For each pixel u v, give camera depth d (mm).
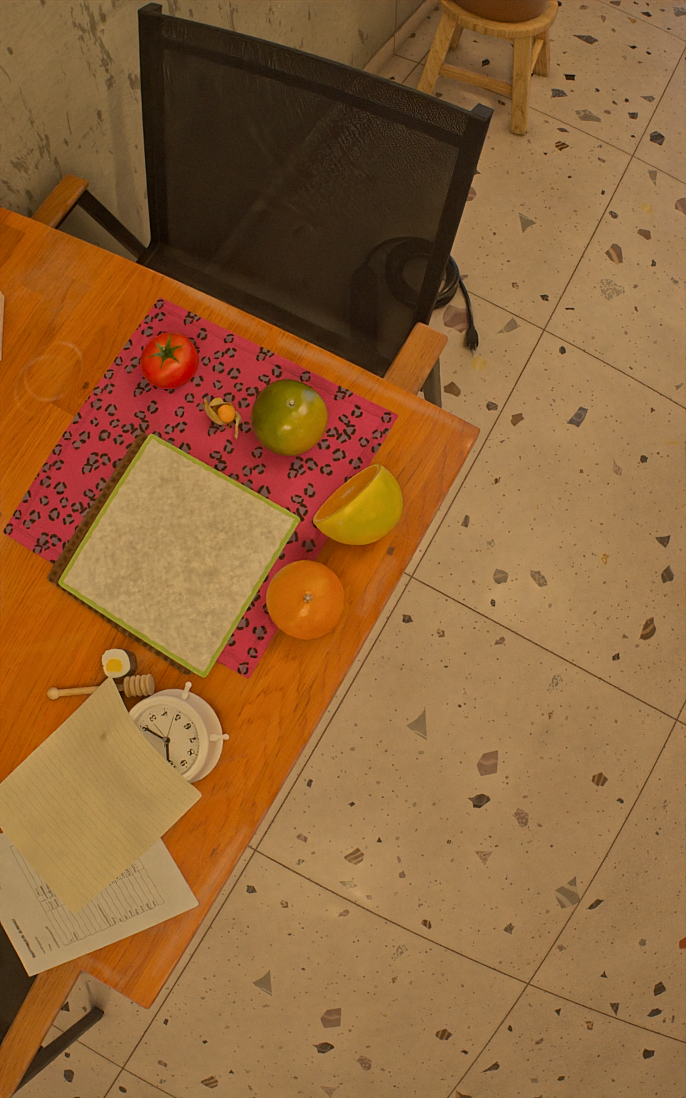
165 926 683
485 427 1560
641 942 1342
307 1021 1325
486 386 1578
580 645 1469
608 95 1749
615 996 1319
